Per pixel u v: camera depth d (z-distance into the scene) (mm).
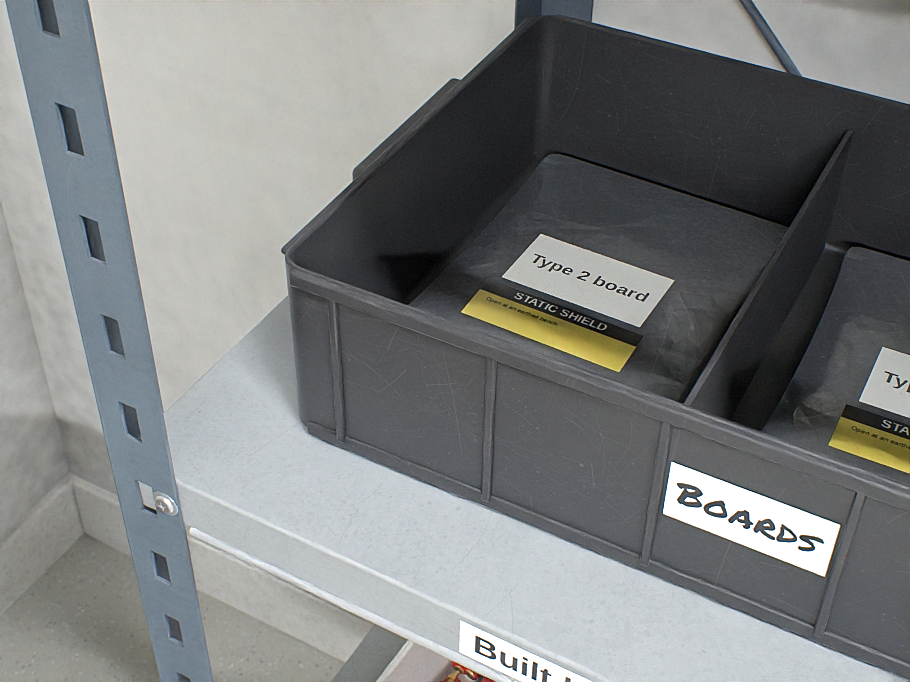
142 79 1147
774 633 547
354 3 982
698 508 530
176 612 676
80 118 485
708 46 857
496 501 587
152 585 673
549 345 630
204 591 1605
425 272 709
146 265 1301
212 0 1052
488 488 583
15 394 1487
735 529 526
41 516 1585
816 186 649
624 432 525
